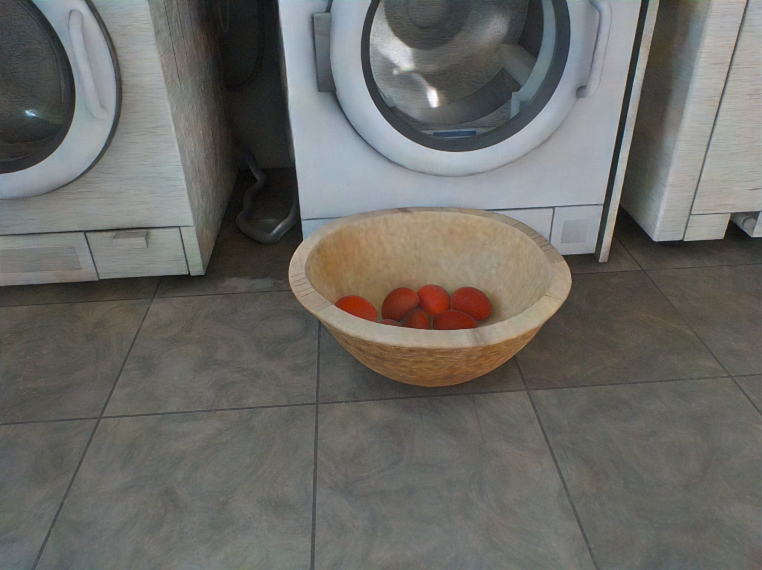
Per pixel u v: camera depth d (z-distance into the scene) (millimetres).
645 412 926
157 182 1129
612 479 823
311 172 1140
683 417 916
